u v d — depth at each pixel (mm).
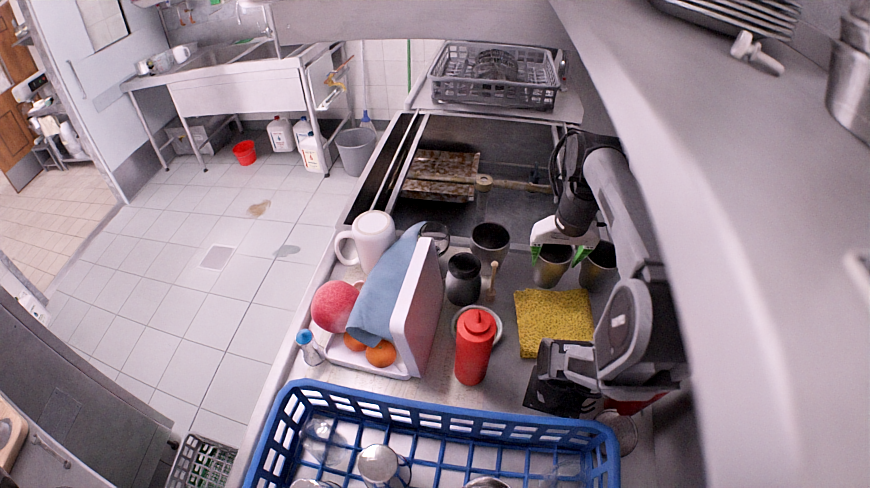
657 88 116
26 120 2757
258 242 2079
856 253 53
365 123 2585
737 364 54
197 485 1121
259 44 2235
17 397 562
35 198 2709
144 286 1856
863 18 82
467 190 1246
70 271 1949
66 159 2873
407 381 614
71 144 2828
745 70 153
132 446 967
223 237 2121
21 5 1193
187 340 1615
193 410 1366
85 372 808
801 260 58
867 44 84
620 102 138
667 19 231
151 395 1395
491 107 1310
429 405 489
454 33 501
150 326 1664
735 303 58
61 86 1663
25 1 1177
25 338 608
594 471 462
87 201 2539
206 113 2227
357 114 2835
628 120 129
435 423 564
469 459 513
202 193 2459
